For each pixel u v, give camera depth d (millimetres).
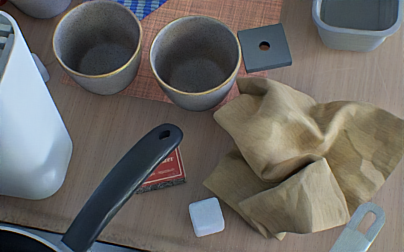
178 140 649
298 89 744
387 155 691
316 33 774
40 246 611
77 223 607
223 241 674
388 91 737
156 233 681
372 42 729
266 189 688
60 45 716
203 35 726
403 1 787
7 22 557
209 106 704
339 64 755
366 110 704
